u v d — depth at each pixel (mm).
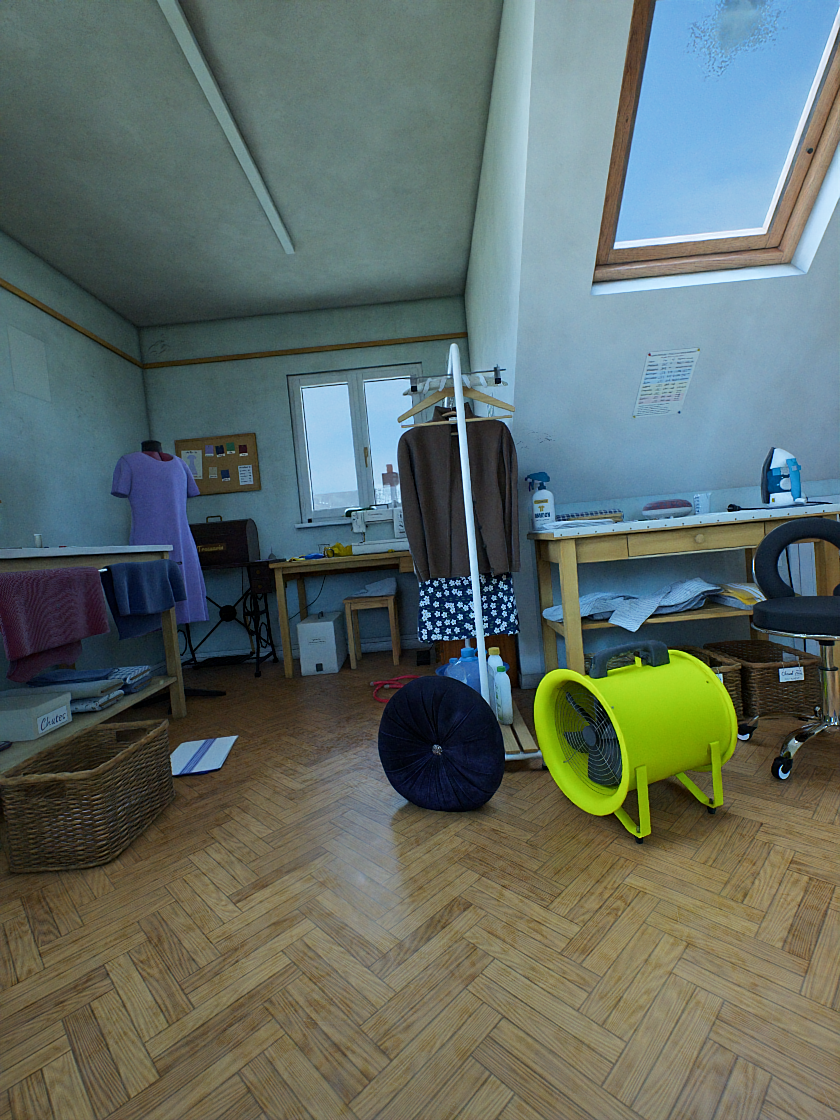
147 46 1776
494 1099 761
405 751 1593
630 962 974
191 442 3902
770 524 2010
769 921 1041
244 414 3899
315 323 3861
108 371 3459
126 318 3716
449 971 991
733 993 893
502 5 1748
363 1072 817
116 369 3553
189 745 2302
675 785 1598
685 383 2202
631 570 2668
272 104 2052
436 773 1560
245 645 3980
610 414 2293
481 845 1382
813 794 1479
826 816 1370
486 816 1521
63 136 2112
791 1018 840
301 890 1267
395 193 2644
